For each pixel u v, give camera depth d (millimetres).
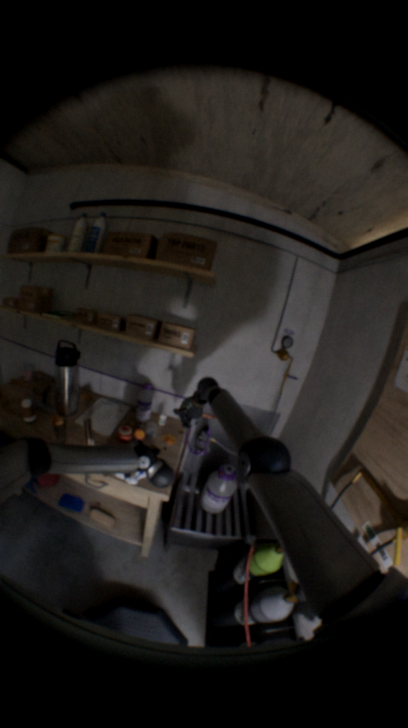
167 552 928
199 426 1108
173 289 912
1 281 919
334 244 778
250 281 875
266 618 294
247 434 357
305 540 142
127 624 338
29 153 465
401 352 380
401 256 369
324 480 589
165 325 800
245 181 667
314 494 193
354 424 542
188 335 799
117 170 715
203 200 763
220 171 647
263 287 878
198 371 1023
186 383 1047
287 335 936
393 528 226
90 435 620
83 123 340
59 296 948
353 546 110
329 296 855
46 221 788
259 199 749
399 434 331
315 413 811
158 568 799
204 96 234
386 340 463
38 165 620
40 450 296
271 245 798
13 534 582
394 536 202
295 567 129
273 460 267
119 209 789
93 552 759
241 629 439
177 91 220
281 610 292
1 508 675
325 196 523
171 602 596
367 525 304
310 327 913
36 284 928
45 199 745
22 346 1063
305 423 870
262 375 1006
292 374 992
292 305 890
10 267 892
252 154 469
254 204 750
